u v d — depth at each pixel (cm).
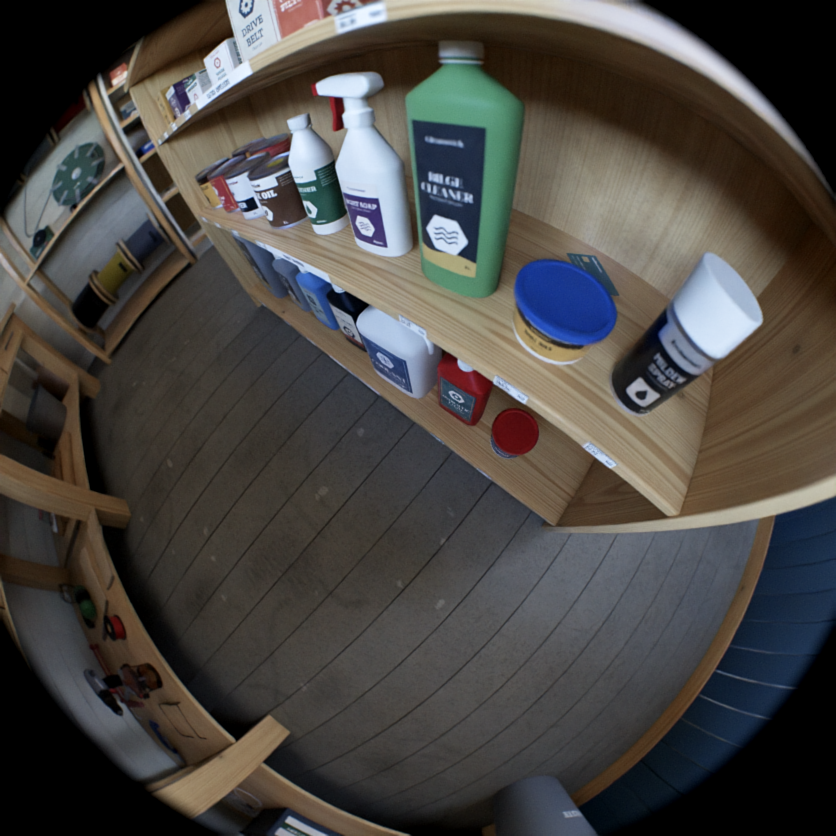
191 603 61.0
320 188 31.7
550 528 61.0
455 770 37.7
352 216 32.1
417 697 51.2
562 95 17.7
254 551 68.2
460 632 58.3
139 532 69.8
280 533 70.1
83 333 82.1
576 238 36.8
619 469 24.8
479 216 21.8
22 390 53.1
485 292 31.2
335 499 73.0
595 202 29.4
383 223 30.7
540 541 65.4
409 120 15.9
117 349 109.3
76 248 60.9
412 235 38.0
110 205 67.0
